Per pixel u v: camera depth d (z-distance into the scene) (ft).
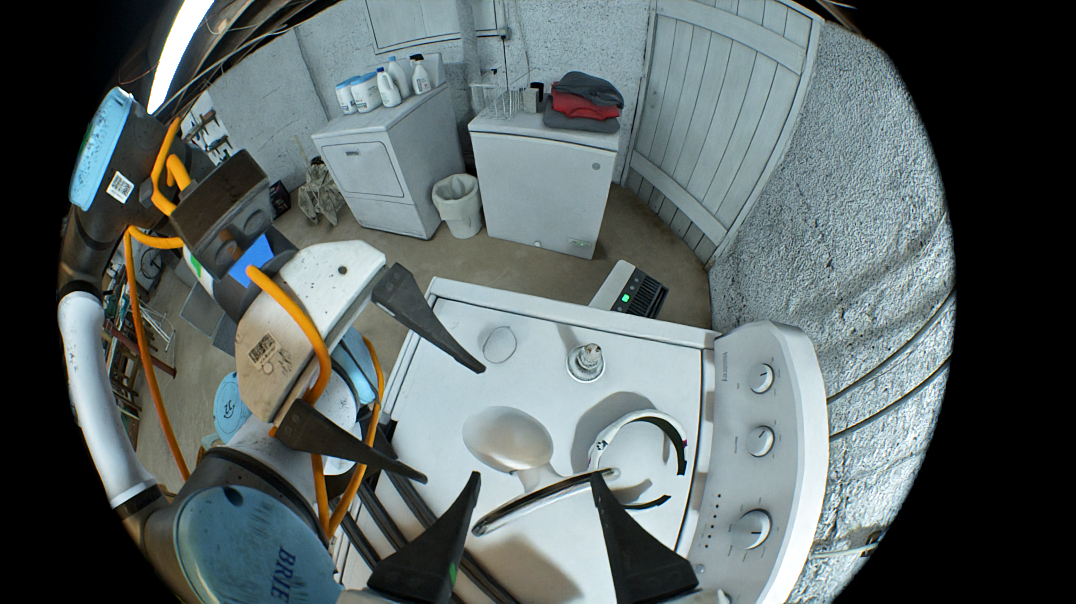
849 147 1.036
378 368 0.880
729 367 1.183
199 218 0.176
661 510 0.939
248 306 0.351
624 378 1.332
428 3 3.978
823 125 1.415
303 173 8.585
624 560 0.204
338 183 5.517
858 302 1.146
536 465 0.443
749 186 3.530
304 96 6.429
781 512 0.472
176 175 0.170
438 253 6.193
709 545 0.693
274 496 0.230
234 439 0.289
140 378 4.358
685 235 5.686
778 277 2.764
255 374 0.323
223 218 0.200
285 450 0.342
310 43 4.955
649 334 1.447
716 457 0.993
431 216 6.126
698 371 1.294
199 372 4.773
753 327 1.110
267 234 0.386
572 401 1.299
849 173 1.157
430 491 1.097
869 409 0.672
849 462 0.665
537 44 4.595
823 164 1.630
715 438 1.063
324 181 7.203
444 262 6.041
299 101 6.466
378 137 4.078
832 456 0.930
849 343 1.206
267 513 0.174
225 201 0.201
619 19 3.493
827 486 0.789
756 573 0.352
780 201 2.766
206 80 2.841
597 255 5.850
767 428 0.777
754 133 2.914
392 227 6.402
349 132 4.085
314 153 8.315
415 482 1.121
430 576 0.193
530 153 4.118
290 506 0.244
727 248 4.550
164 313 6.292
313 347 0.395
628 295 3.439
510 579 0.829
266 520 0.164
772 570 0.292
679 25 2.813
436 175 5.802
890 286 0.660
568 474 1.110
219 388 0.627
